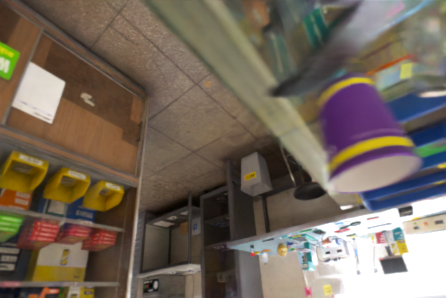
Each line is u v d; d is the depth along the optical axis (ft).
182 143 7.208
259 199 10.090
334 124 0.740
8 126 3.004
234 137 7.141
